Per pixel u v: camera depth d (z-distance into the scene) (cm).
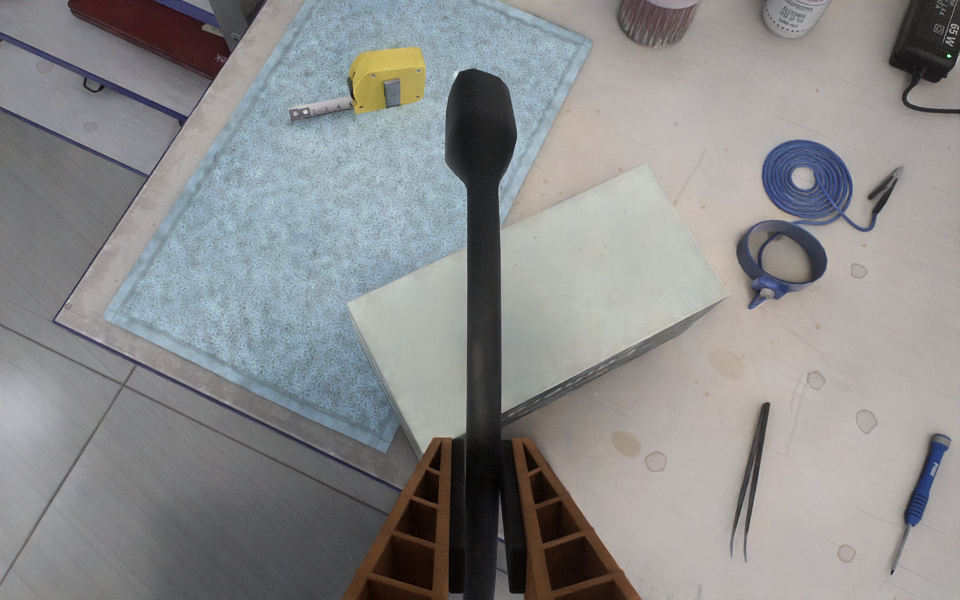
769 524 56.8
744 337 60.8
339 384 58.0
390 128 64.3
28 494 128.1
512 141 13.9
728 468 57.9
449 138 14.2
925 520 57.4
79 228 141.5
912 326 61.6
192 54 98.5
